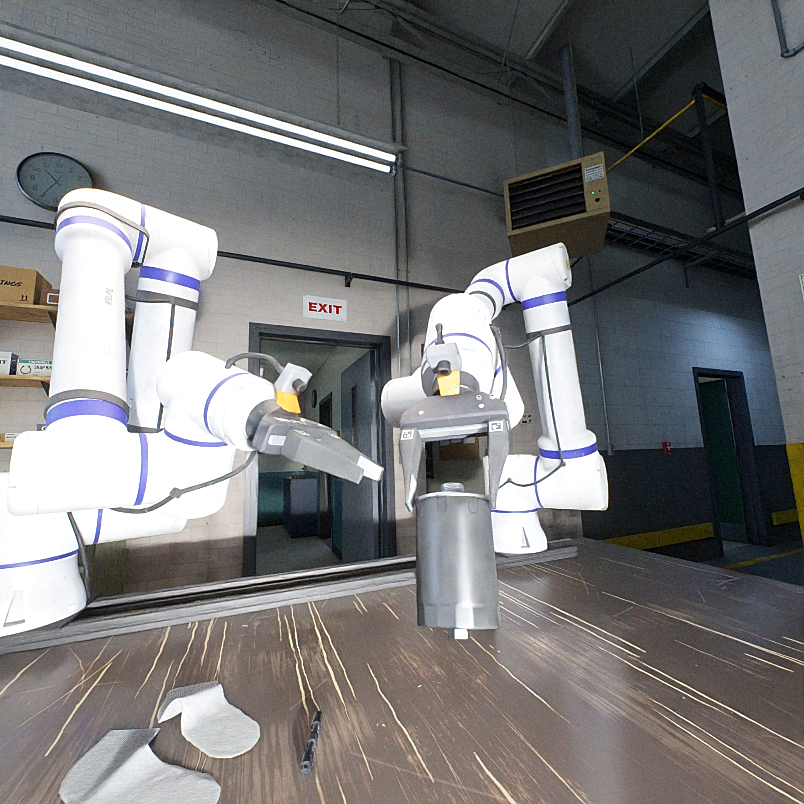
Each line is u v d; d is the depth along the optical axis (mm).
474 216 3427
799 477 2063
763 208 2157
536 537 1112
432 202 3266
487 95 3261
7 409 1990
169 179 2465
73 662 630
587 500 1023
